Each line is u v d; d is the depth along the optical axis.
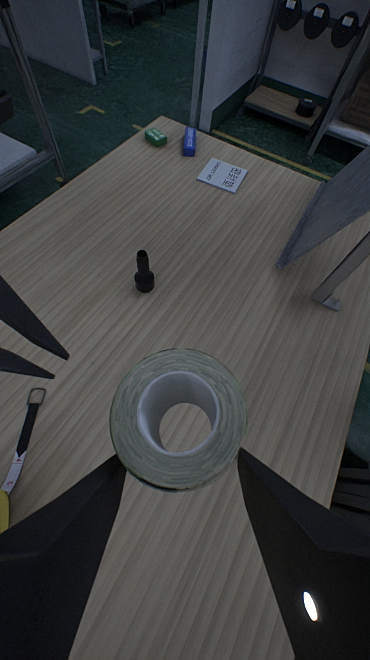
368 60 2.004
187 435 0.356
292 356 0.426
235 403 0.093
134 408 0.094
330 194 0.535
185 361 0.102
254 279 0.493
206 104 1.984
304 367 0.419
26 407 0.354
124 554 0.294
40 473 0.321
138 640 0.265
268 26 2.132
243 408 0.092
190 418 0.367
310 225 0.510
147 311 0.440
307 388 0.403
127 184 0.586
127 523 0.307
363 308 0.485
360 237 0.575
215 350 0.419
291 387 0.402
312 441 0.368
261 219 0.573
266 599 0.288
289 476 0.345
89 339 0.408
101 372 0.385
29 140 1.865
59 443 0.338
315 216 0.522
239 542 0.308
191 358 0.103
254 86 2.460
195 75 1.864
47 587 0.059
